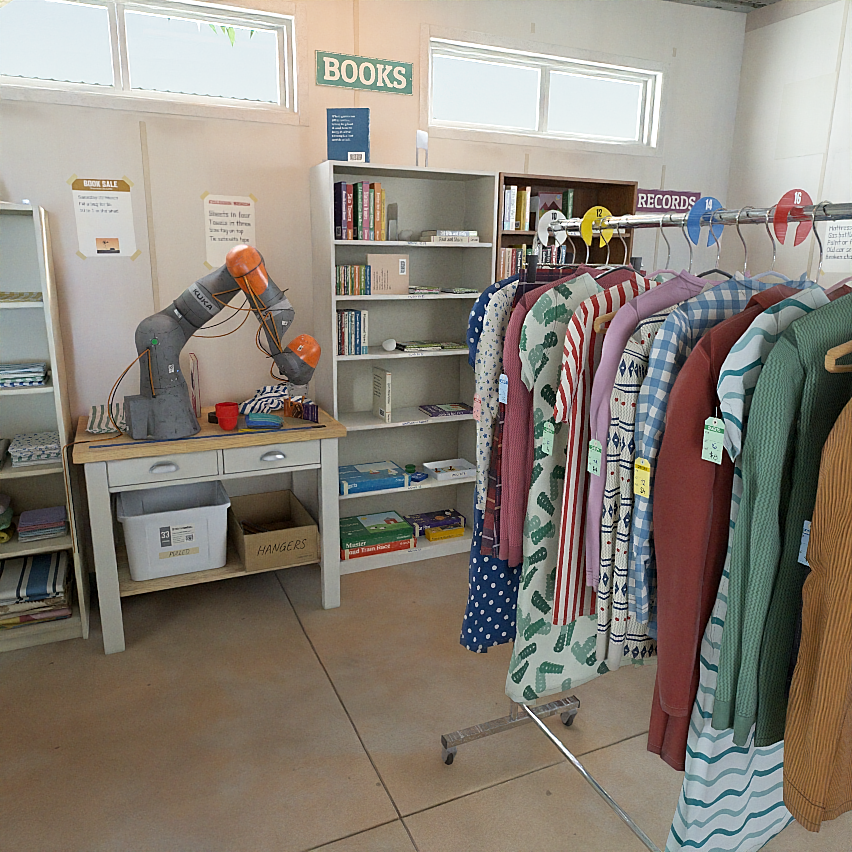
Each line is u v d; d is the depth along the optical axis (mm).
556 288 1395
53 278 2613
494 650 2604
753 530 921
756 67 3760
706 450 958
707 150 3881
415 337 3379
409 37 3052
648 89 3703
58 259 2683
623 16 3471
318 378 3161
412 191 3206
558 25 3335
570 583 1396
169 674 2431
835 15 3339
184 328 2533
